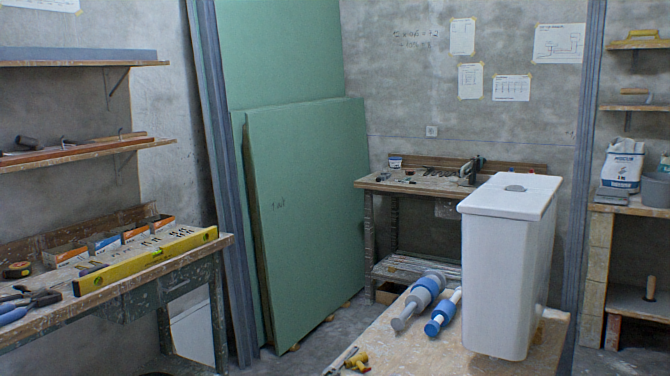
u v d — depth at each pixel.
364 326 2.970
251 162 2.455
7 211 1.734
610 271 2.948
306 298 2.837
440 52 3.164
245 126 2.520
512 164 3.063
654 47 2.475
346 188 3.219
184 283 1.852
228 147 2.461
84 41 1.916
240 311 2.551
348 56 3.477
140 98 2.158
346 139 3.214
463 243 1.157
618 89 2.738
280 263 2.627
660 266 2.817
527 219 1.061
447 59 3.152
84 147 1.718
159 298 1.805
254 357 2.676
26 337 1.410
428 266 3.192
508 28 2.943
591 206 2.537
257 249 2.633
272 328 2.719
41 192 1.829
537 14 2.854
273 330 2.617
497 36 2.981
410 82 3.300
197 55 2.413
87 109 1.953
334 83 3.343
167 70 2.267
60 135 1.870
